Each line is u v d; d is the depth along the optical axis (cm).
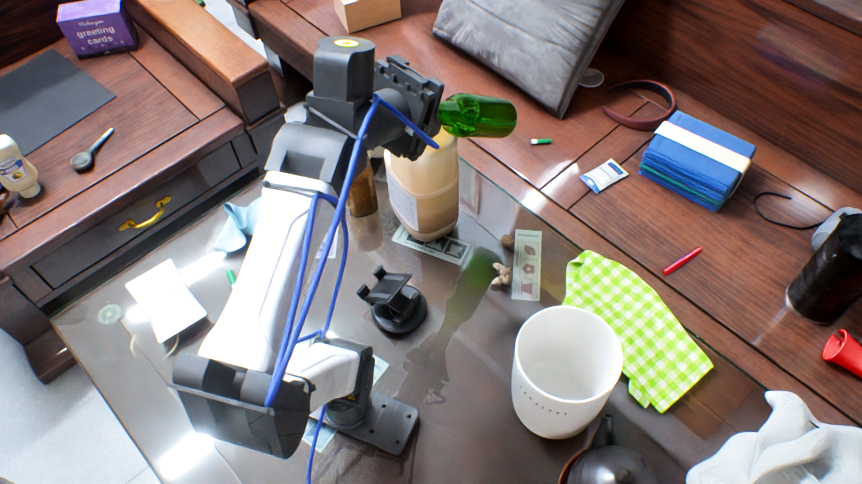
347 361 81.3
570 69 144.1
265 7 178.7
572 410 80.6
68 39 164.3
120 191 144.5
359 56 64.0
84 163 148.4
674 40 147.7
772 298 123.7
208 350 55.9
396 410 95.4
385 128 71.6
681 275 127.2
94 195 144.1
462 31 156.4
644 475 81.0
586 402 78.6
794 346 118.2
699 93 151.2
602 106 151.5
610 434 87.1
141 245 184.5
